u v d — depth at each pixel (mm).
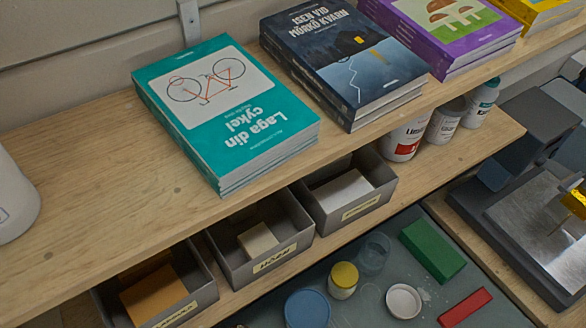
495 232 1488
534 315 1388
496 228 1493
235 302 766
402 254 1490
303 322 1238
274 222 862
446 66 618
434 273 1426
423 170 958
